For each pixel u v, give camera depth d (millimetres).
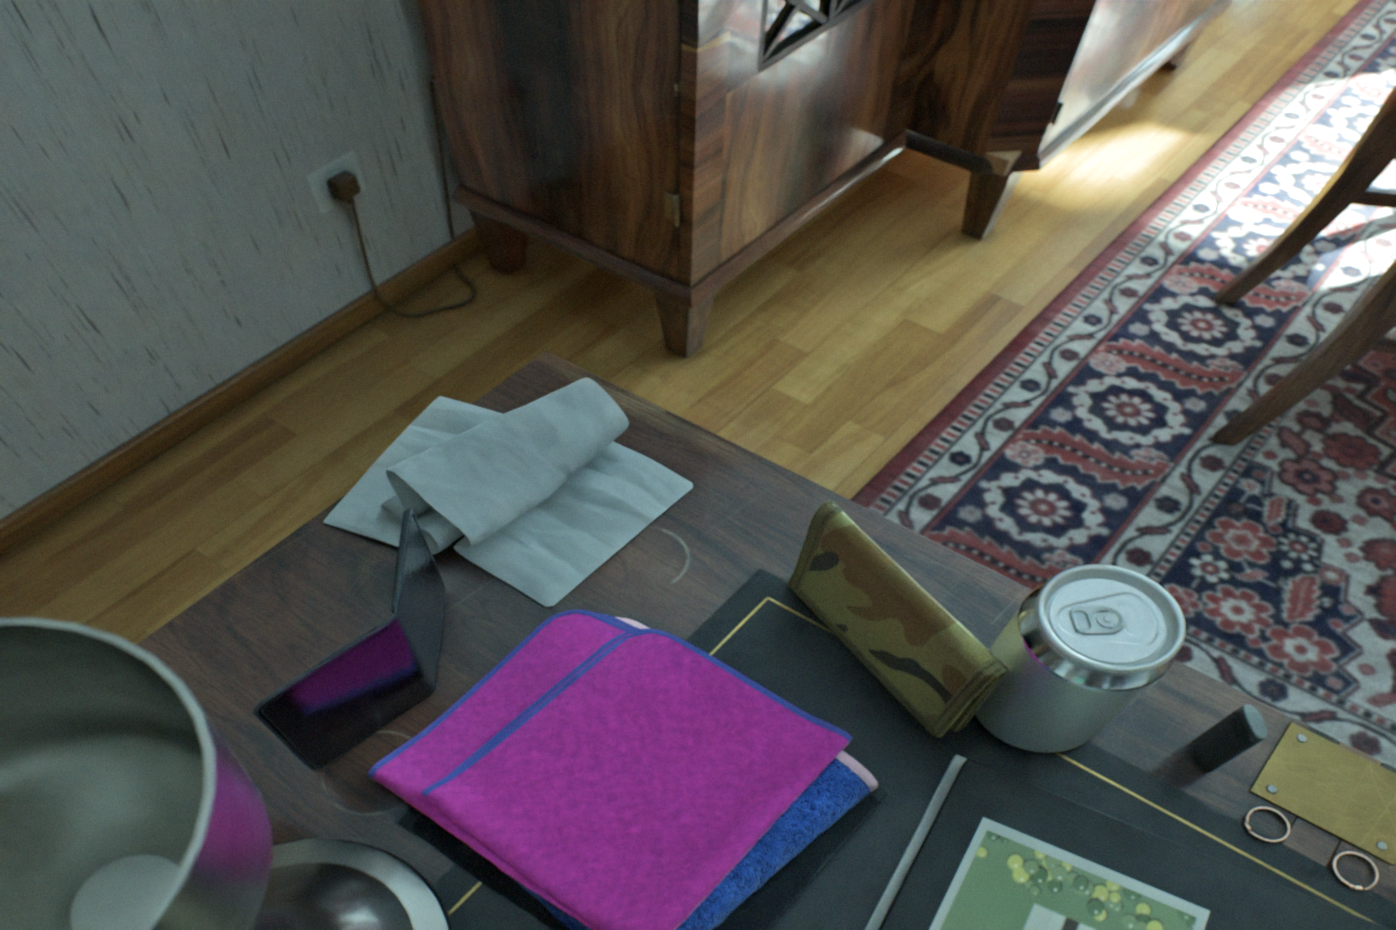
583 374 726
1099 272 1921
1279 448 1678
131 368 1517
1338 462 1663
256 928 413
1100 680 474
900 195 2054
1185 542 1567
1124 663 471
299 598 616
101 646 278
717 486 670
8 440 1434
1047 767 561
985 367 1779
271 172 1495
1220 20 2460
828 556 567
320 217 1615
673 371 1765
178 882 237
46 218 1284
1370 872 531
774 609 616
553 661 580
